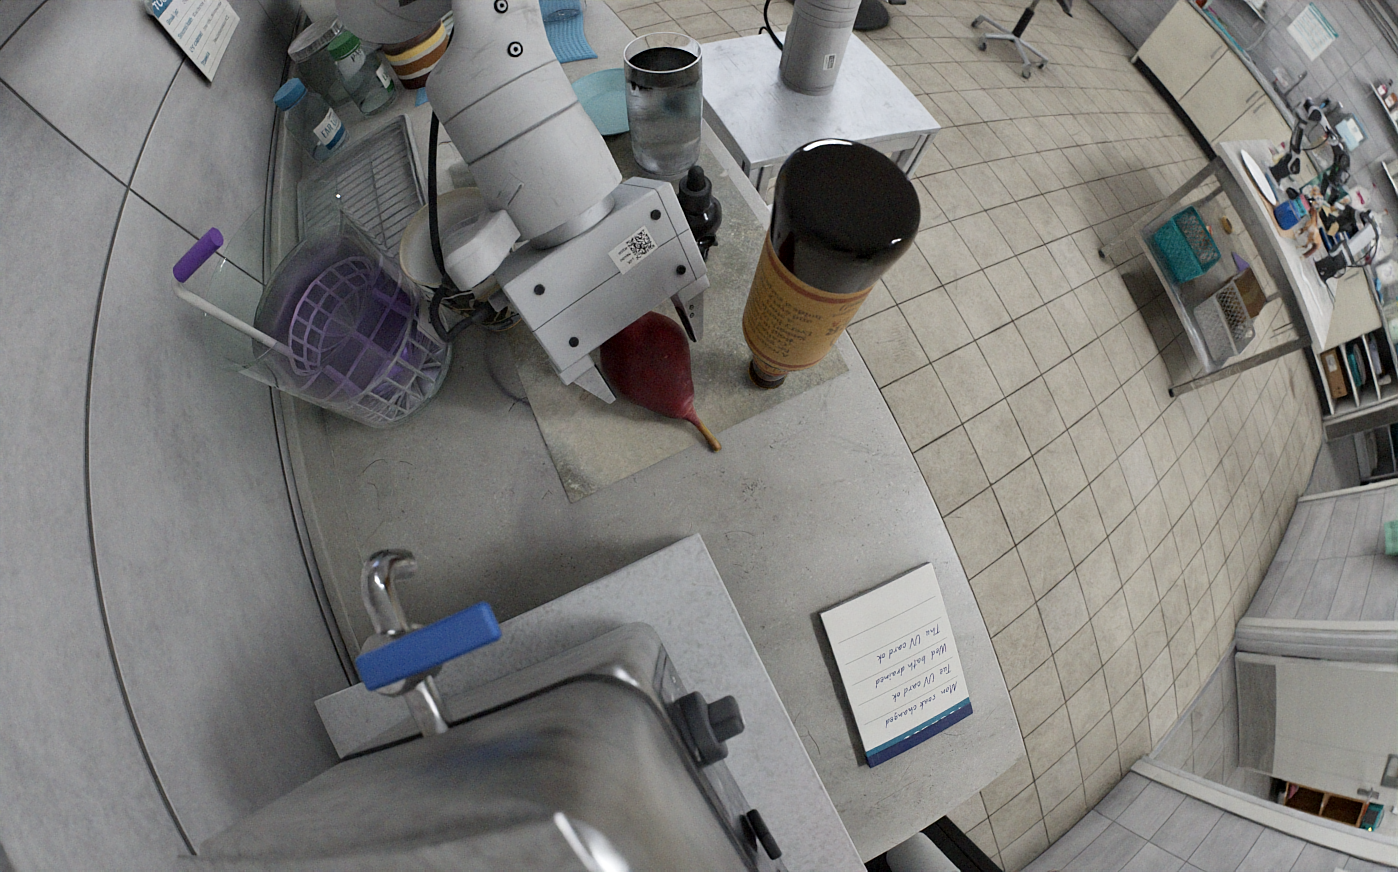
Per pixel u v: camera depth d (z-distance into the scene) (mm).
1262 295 1054
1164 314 1412
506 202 214
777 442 387
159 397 190
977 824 1097
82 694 73
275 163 385
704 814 122
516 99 178
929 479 1276
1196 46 1183
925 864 408
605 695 127
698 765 152
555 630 241
